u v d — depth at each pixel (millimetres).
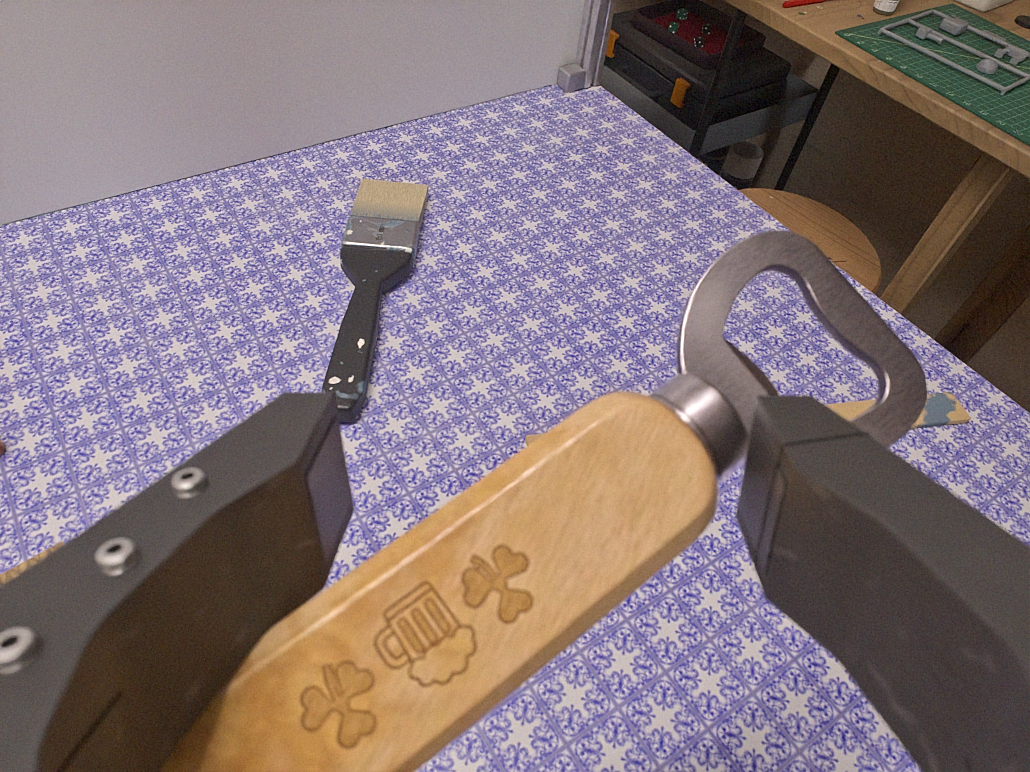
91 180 475
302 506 101
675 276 490
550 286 472
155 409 381
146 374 396
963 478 399
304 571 105
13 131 429
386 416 392
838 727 307
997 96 702
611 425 112
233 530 92
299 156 541
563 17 600
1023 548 79
